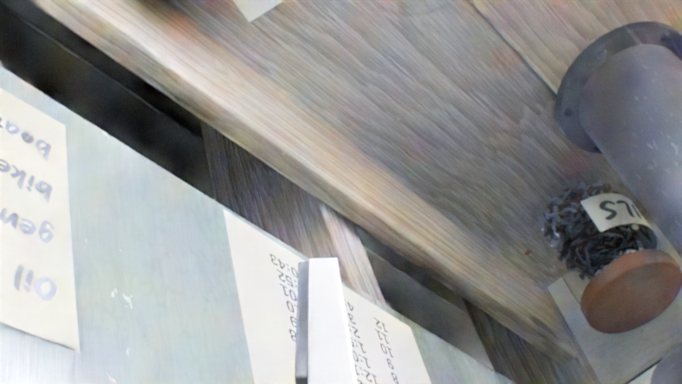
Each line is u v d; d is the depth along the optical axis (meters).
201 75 0.491
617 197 0.690
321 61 0.587
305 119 0.591
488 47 0.611
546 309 0.778
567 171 0.715
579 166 0.715
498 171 0.696
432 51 0.603
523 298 0.736
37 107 0.337
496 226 0.740
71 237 0.297
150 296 0.311
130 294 0.302
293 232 0.567
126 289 0.302
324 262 0.147
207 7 0.540
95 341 0.269
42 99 0.345
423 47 0.599
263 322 0.363
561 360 0.753
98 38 0.443
